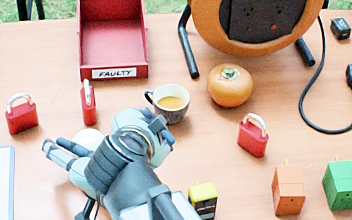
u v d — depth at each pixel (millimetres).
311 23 1154
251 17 1100
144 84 1175
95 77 1167
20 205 975
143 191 620
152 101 1114
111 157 672
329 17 1345
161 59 1225
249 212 985
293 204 961
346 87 1193
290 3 1093
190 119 1118
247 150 1068
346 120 1132
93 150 1002
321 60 1226
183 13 1261
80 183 873
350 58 1253
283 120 1125
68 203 983
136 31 1275
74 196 993
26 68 1194
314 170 1048
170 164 1046
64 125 1097
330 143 1091
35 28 1278
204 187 937
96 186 679
